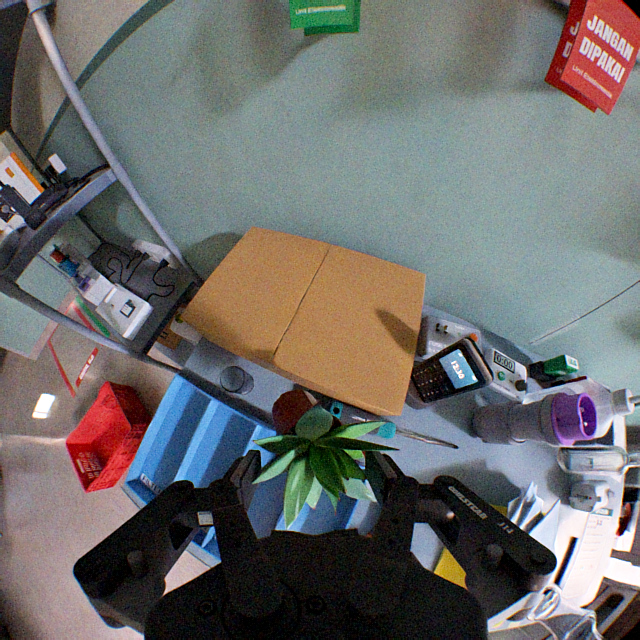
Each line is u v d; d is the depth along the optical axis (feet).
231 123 0.630
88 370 3.542
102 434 2.803
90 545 1.548
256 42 0.323
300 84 0.437
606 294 0.385
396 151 0.535
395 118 0.442
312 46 0.316
